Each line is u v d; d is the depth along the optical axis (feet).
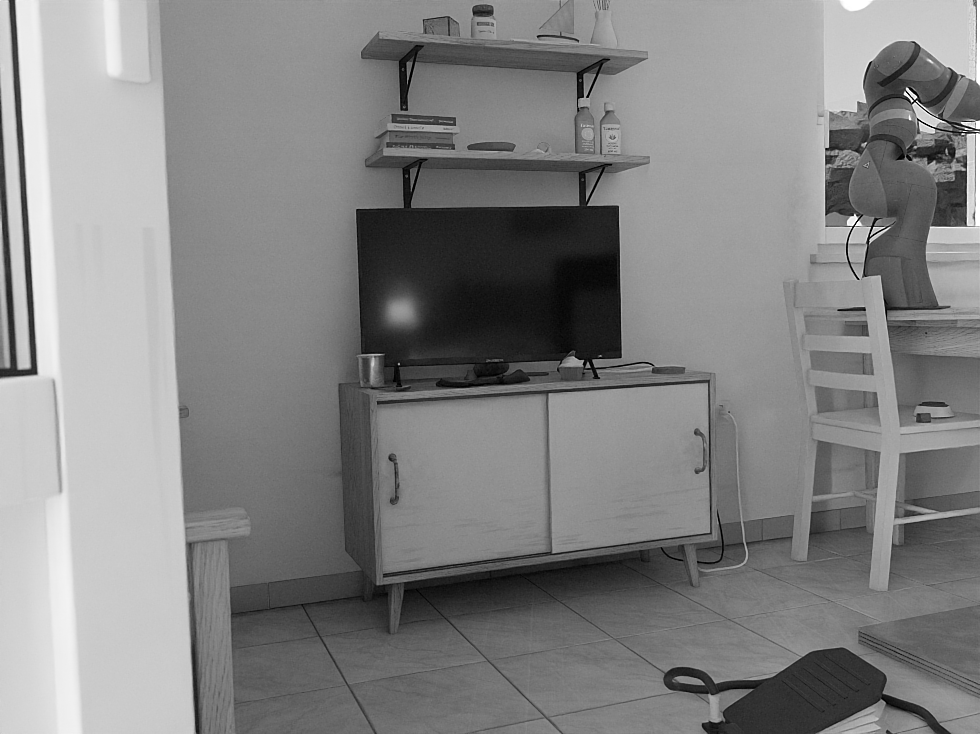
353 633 7.950
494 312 8.553
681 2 9.851
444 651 7.480
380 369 8.200
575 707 6.389
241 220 8.397
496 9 9.137
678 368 8.793
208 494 8.422
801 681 5.982
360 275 8.352
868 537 10.571
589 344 8.706
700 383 8.751
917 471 11.325
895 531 10.228
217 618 3.791
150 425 2.227
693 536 8.793
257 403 8.532
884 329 8.506
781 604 8.381
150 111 2.213
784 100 10.369
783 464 10.624
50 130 2.015
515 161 8.670
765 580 9.095
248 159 8.391
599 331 8.713
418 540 7.921
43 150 2.008
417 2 8.857
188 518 3.756
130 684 2.194
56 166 2.027
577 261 8.640
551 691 6.660
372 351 8.408
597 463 8.415
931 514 8.859
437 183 9.020
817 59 10.804
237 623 8.283
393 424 7.791
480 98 9.127
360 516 8.161
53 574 2.098
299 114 8.527
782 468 10.622
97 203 2.107
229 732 3.837
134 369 2.189
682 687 6.481
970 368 11.536
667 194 9.913
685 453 8.734
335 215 8.691
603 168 9.086
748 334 10.365
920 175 9.150
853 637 7.535
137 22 2.129
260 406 8.542
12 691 2.044
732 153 10.169
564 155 8.722
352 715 6.362
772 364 10.499
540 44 8.579
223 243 8.353
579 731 6.033
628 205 9.757
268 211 8.476
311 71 8.545
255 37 8.357
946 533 10.647
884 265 9.116
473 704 6.481
